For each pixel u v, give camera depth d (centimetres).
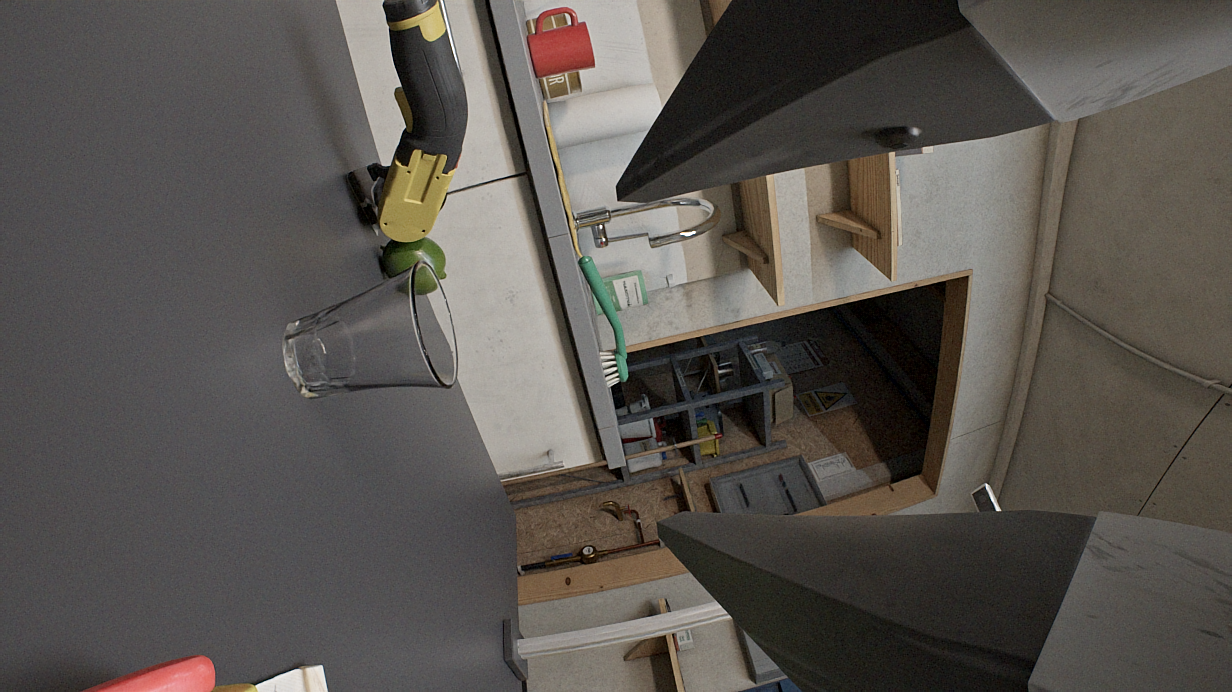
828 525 7.8
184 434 22.6
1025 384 186.0
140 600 18.0
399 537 45.7
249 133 32.5
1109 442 149.6
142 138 22.5
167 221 23.6
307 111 42.3
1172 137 117.4
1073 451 166.0
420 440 57.2
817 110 5.5
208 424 24.7
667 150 7.5
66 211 18.5
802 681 6.0
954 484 213.5
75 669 16.0
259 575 25.5
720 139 6.4
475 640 55.9
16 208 17.1
